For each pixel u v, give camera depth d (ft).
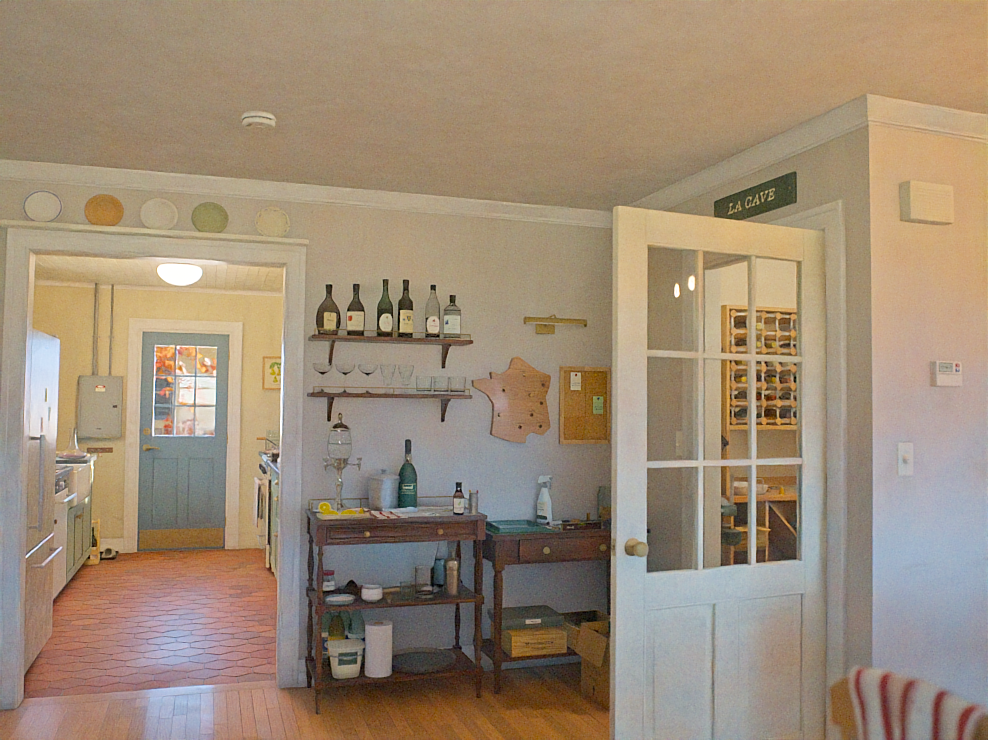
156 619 17.389
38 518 13.052
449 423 14.404
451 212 14.510
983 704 9.843
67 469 18.463
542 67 8.764
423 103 9.859
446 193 14.077
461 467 14.442
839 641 9.752
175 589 20.235
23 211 12.330
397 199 14.120
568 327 15.169
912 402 9.647
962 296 9.953
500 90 9.426
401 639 14.003
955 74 8.714
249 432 26.322
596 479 15.233
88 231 12.574
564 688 13.485
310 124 10.632
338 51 8.403
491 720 12.067
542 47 8.269
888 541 9.466
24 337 12.337
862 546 9.548
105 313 25.122
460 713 12.331
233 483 26.067
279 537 13.562
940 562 9.699
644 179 13.062
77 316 24.872
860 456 9.621
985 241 10.107
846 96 9.422
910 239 9.729
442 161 12.221
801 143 10.621
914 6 7.248
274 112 10.193
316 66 8.784
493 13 7.552
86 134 11.036
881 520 9.444
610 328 15.433
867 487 9.502
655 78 9.016
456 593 13.110
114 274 23.340
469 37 8.059
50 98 9.703
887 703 4.015
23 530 12.438
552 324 15.030
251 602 19.060
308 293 13.733
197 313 25.961
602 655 12.529
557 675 14.143
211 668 14.232
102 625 16.818
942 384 9.679
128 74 8.995
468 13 7.557
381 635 12.591
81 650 15.080
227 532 26.000
